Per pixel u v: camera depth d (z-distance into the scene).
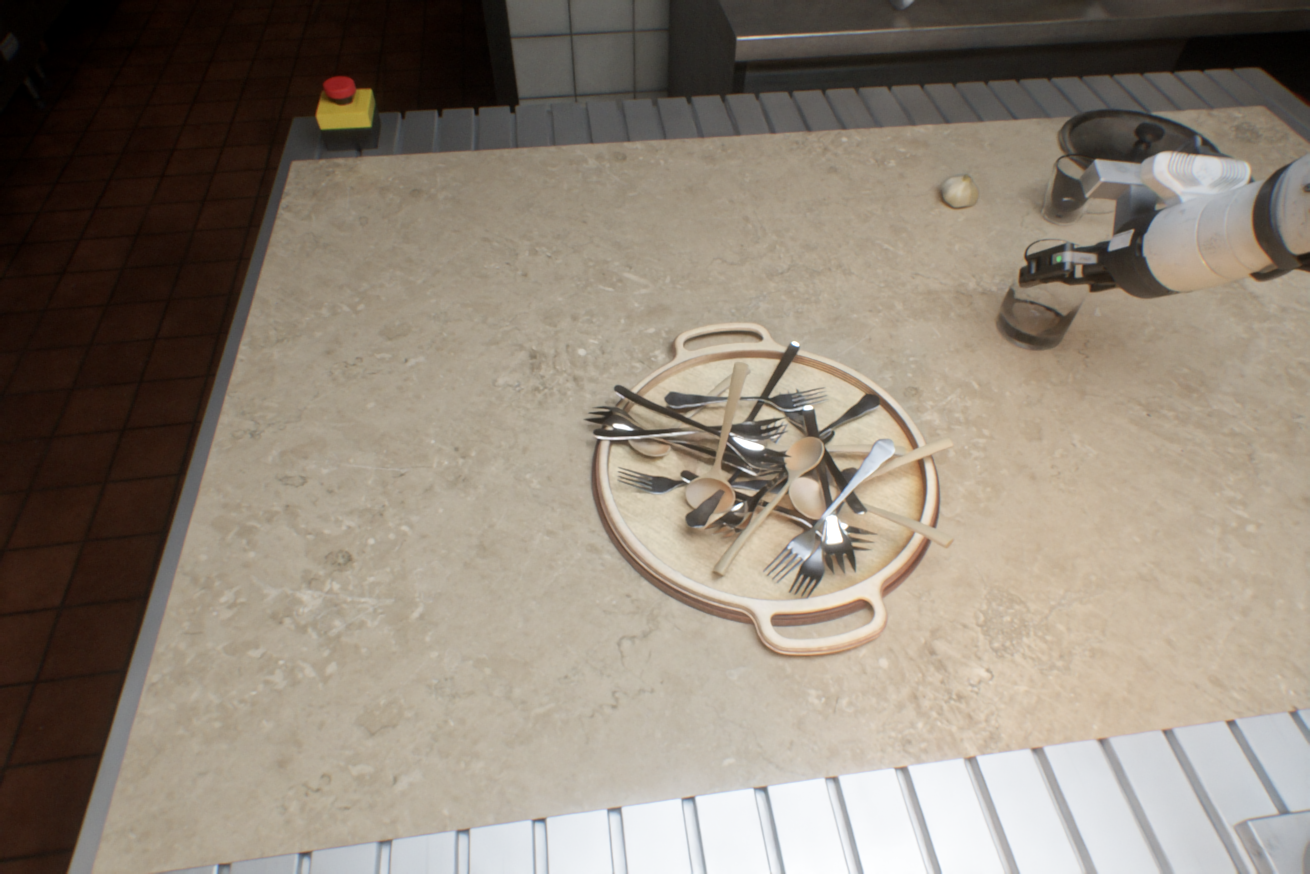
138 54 3.082
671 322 0.899
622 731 0.606
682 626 0.662
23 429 1.888
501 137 1.144
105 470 1.816
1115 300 0.938
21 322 2.120
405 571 0.690
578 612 0.669
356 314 0.897
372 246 0.975
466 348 0.866
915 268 0.969
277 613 0.662
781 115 1.199
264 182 2.553
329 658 0.638
